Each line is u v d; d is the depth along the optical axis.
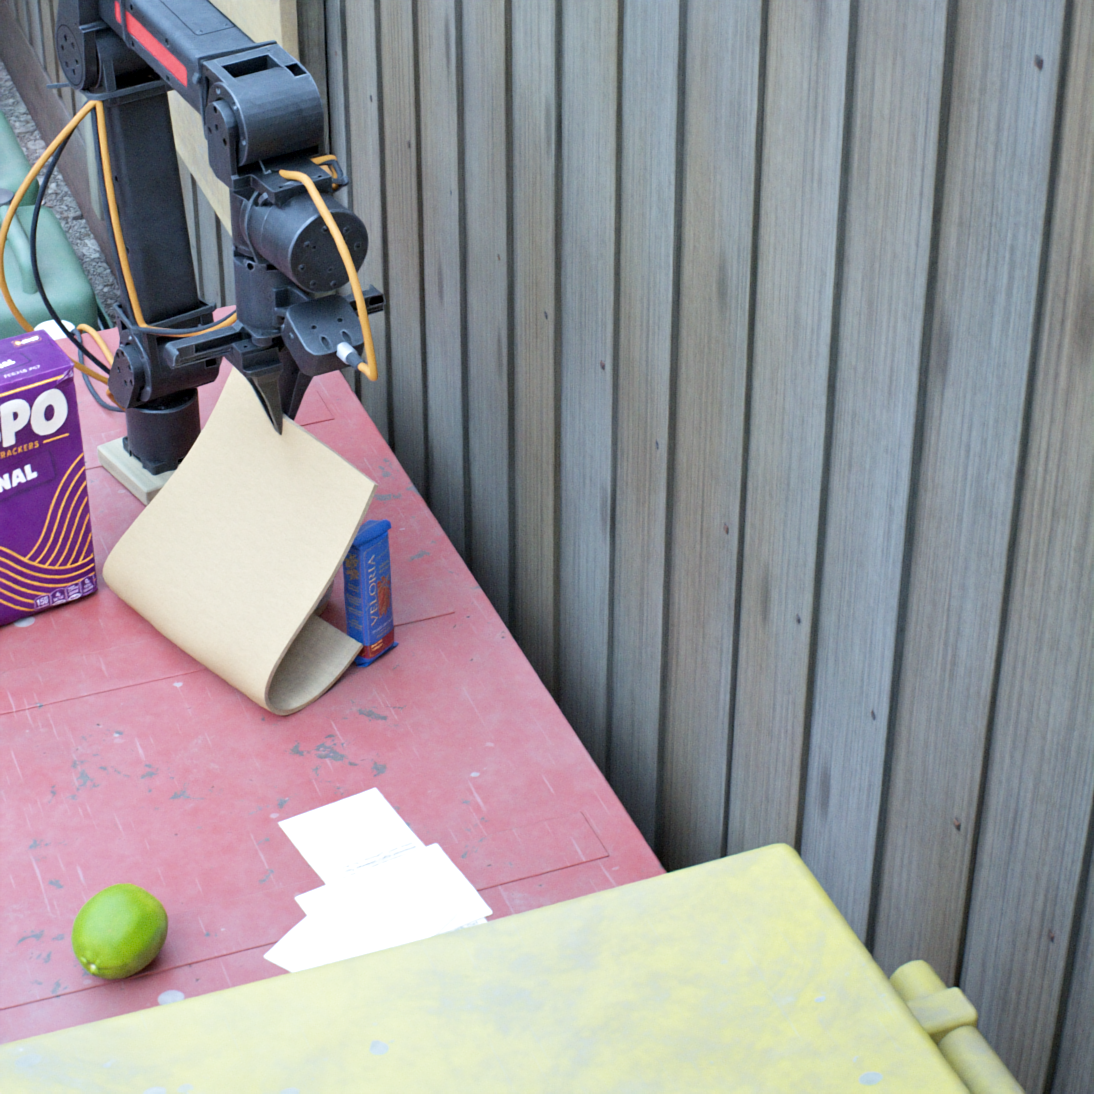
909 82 1.368
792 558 1.627
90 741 1.864
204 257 3.152
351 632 1.929
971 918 1.479
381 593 1.916
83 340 2.369
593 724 2.060
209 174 2.797
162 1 1.894
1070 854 1.342
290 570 1.872
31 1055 1.202
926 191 1.368
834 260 1.491
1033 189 1.265
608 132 1.796
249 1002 1.232
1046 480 1.310
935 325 1.398
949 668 1.448
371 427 2.231
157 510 1.991
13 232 3.051
